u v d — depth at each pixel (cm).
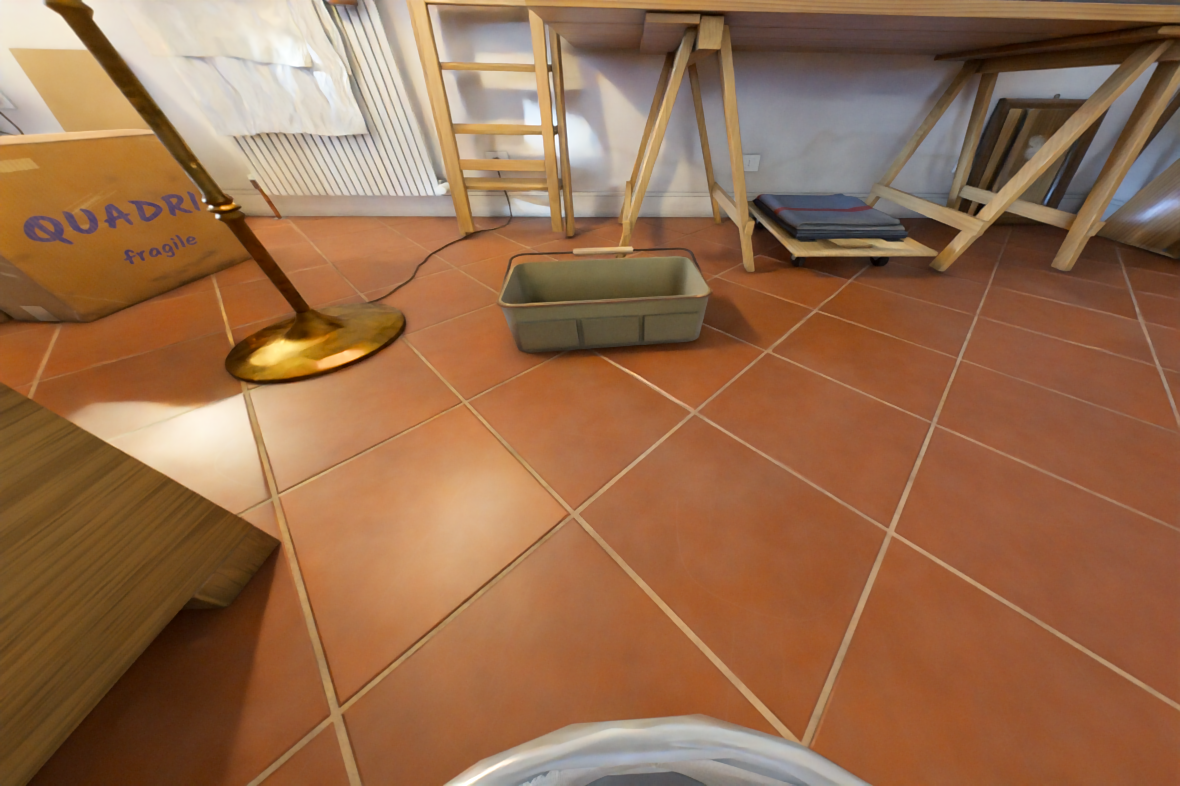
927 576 42.3
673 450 56.9
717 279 110.6
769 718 32.6
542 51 108.1
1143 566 43.6
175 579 34.3
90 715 32.1
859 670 35.3
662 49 109.2
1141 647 37.1
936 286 108.5
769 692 33.9
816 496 50.6
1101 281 113.1
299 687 33.8
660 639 37.1
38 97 130.3
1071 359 78.5
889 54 127.4
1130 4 68.6
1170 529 47.4
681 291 95.2
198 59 113.1
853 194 163.3
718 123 143.4
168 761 29.9
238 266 113.8
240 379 69.1
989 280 112.7
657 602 39.9
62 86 126.1
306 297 97.4
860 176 159.1
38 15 116.2
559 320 71.9
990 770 30.1
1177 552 45.0
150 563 32.5
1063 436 60.4
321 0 106.2
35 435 26.3
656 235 144.7
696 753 11.2
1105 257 130.7
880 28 81.2
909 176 159.9
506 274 82.2
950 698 33.7
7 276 77.2
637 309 73.0
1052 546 45.4
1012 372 74.5
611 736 11.4
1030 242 143.6
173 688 33.6
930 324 90.0
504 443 57.8
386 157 138.9
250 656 35.6
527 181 132.4
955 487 52.2
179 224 100.7
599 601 39.8
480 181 131.2
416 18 103.3
